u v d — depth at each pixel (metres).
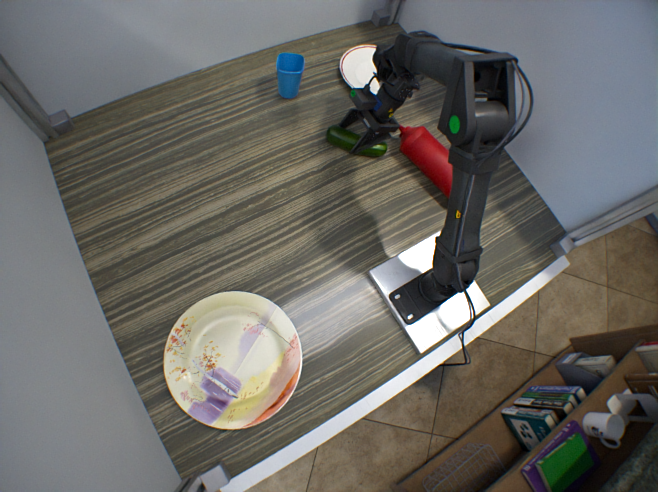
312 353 0.696
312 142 0.858
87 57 0.686
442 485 1.264
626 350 1.269
